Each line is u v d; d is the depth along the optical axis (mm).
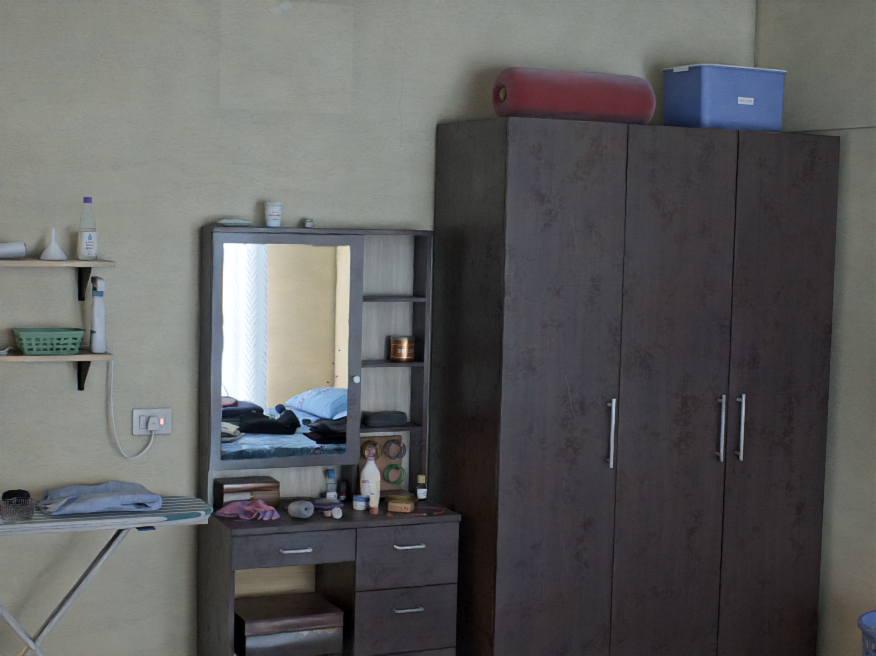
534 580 4951
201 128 4974
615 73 5607
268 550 4729
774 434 5306
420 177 5314
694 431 5165
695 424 5165
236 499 4964
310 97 5122
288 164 5109
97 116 4830
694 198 5089
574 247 4912
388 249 5255
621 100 5154
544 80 5015
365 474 5104
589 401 4982
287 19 5066
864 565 5285
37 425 4830
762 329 5247
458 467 5158
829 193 5323
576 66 5536
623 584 5096
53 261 4615
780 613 5383
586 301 4947
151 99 4898
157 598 5041
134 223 4908
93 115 4824
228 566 4710
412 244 5291
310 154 5139
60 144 4788
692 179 5079
